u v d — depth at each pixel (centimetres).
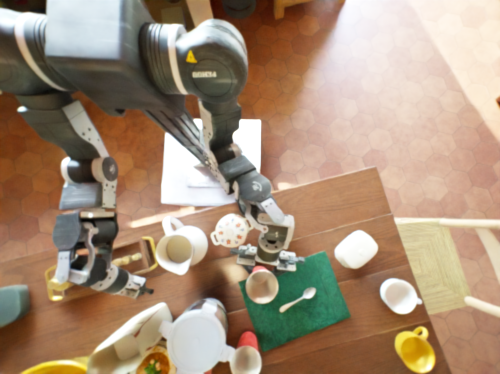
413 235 105.3
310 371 69.3
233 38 34.3
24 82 35.3
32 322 70.8
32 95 38.5
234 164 50.1
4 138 155.9
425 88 162.5
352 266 68.6
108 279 50.6
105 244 51.0
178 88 36.6
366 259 68.7
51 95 39.2
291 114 159.5
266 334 70.1
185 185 105.2
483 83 163.0
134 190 152.1
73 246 43.9
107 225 50.2
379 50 166.0
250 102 160.4
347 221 75.1
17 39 32.6
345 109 160.2
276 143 156.8
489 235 88.3
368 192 76.3
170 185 105.1
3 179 152.5
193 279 72.4
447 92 162.1
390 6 170.3
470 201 152.5
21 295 68.6
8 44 32.6
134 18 31.8
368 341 70.5
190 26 155.9
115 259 72.4
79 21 30.3
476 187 153.7
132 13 31.5
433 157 156.2
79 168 48.0
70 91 42.6
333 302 71.4
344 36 167.3
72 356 69.6
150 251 73.5
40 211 150.0
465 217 151.2
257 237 74.2
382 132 158.2
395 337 70.7
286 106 160.2
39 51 33.1
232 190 52.3
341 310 71.2
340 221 75.0
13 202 150.7
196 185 104.2
